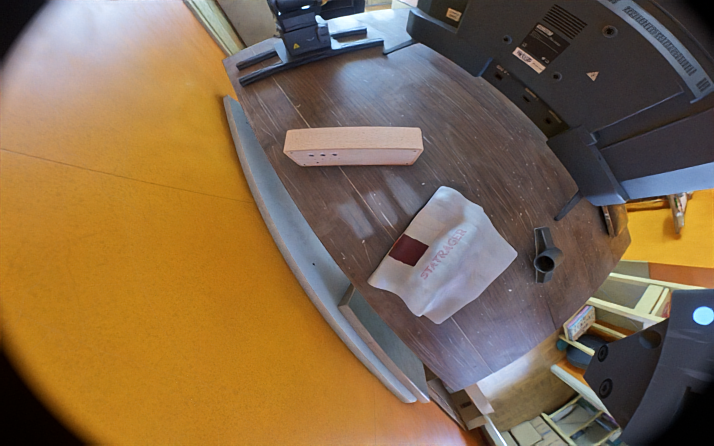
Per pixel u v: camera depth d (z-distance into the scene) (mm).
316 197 281
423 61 325
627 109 95
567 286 256
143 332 59
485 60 216
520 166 290
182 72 217
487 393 821
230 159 322
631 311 328
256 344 143
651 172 110
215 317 125
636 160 126
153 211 121
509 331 246
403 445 127
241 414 62
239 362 108
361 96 308
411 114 302
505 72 216
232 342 120
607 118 126
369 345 335
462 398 625
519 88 220
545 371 827
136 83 112
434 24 215
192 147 216
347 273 265
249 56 336
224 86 423
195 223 172
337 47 301
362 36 341
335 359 238
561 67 132
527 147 296
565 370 706
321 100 307
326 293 353
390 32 345
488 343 243
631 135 116
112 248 70
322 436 84
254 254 252
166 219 134
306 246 405
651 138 91
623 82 79
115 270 65
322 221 276
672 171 79
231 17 789
